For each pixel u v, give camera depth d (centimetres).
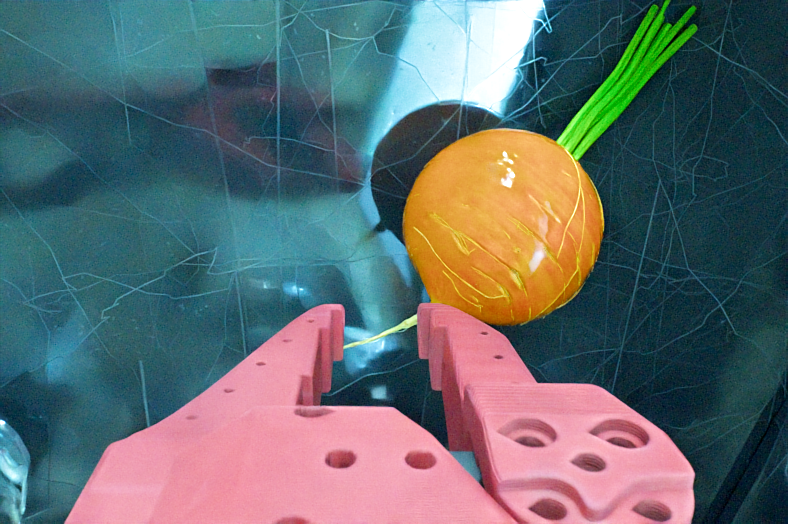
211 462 7.7
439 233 16.9
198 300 20.4
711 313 24.1
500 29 19.2
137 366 20.7
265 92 18.6
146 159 18.7
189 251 19.8
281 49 18.3
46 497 21.7
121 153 18.5
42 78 17.5
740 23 20.5
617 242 22.4
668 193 22.1
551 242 16.2
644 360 24.2
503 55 19.5
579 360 23.7
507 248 16.1
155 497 7.7
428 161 18.5
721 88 21.1
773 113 21.8
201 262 20.0
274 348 12.5
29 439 20.9
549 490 7.0
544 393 8.7
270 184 19.5
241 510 6.5
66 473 21.5
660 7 19.9
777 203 23.0
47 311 19.6
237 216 19.7
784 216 23.2
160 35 17.7
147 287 19.9
